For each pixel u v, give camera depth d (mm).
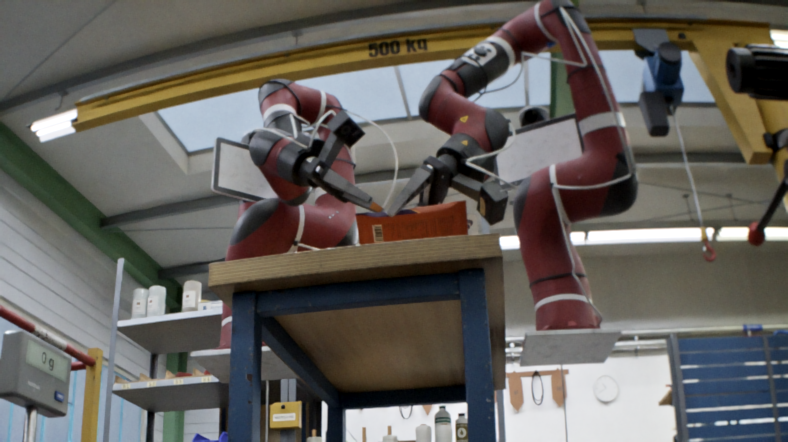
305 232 1644
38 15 4586
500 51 1404
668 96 3279
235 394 1100
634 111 5663
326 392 1581
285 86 1747
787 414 3053
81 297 7569
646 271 8074
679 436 3231
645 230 6615
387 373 1551
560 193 1405
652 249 7959
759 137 3015
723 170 6044
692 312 7783
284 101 1713
